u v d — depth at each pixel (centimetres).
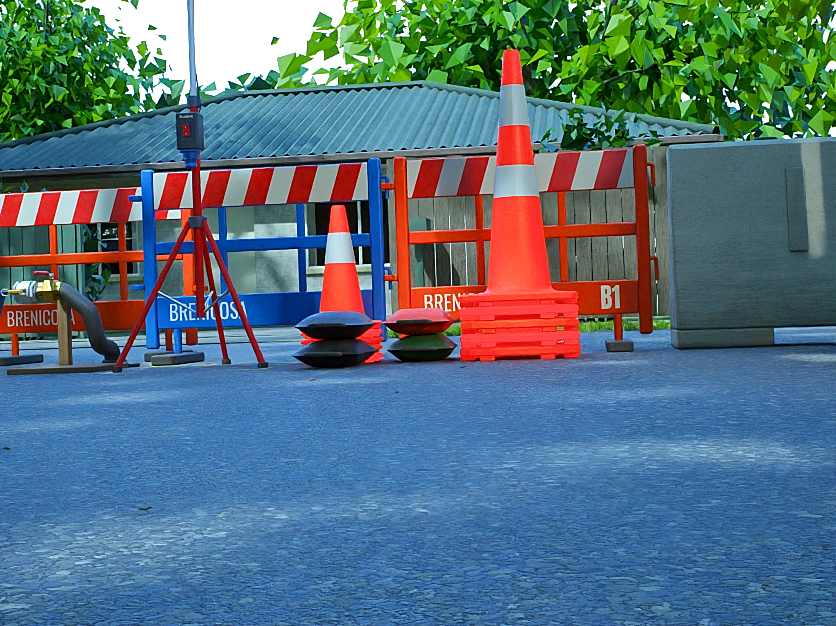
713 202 483.7
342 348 414.3
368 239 503.5
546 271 446.6
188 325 513.1
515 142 445.9
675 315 480.8
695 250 483.2
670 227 491.9
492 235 449.2
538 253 444.2
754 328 471.4
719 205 483.3
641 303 488.5
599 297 491.2
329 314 418.0
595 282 491.4
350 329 413.7
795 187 479.3
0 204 576.6
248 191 509.8
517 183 444.2
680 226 484.6
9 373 455.2
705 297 475.2
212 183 511.8
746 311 471.5
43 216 573.9
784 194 480.3
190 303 513.0
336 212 462.9
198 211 454.8
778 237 479.3
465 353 436.5
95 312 474.6
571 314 437.0
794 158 480.8
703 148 485.8
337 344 416.4
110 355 487.5
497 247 445.6
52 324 573.3
